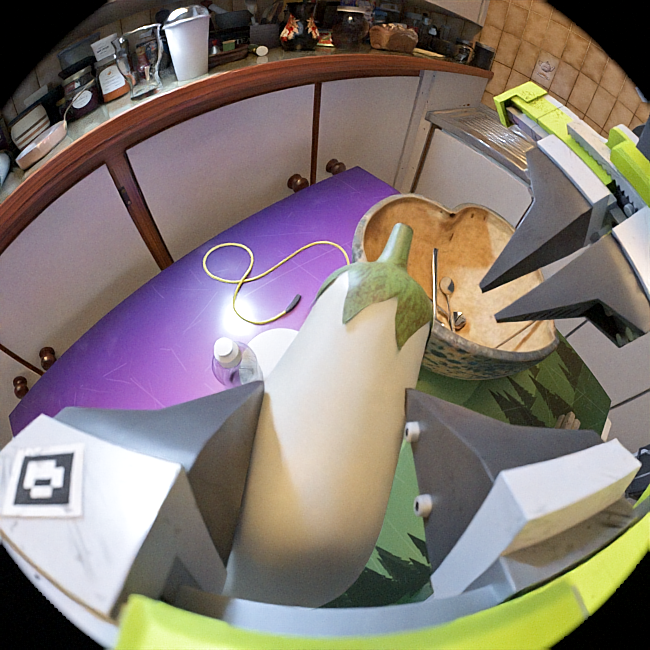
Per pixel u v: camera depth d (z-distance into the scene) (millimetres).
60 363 423
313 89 532
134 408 409
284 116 554
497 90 883
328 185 687
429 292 535
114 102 333
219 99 429
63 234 364
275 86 483
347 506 76
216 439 51
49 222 321
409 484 390
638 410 669
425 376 473
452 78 749
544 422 438
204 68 345
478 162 838
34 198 250
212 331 485
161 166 446
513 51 645
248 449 77
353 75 573
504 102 103
